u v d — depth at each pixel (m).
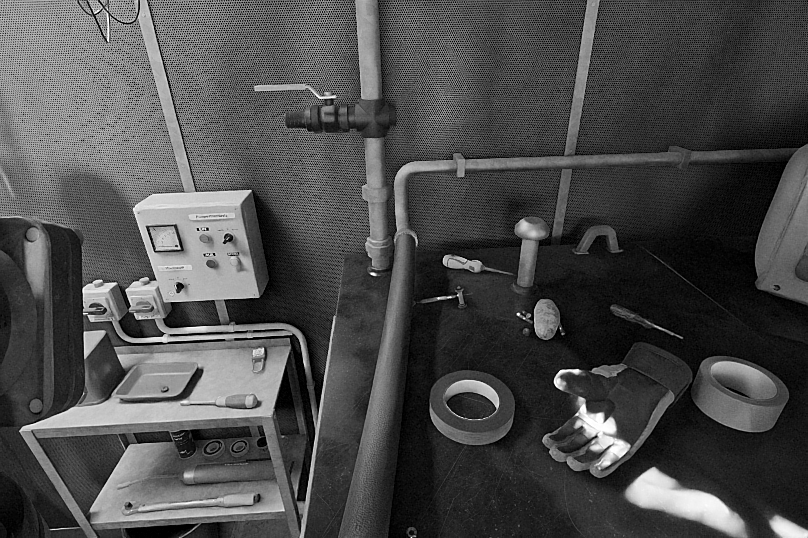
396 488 0.510
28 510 0.288
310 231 1.177
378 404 0.553
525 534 0.458
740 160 1.087
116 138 1.033
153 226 1.021
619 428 0.541
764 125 1.111
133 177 1.079
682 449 0.547
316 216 1.157
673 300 0.862
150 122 1.021
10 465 1.534
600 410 0.558
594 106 1.064
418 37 0.970
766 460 0.528
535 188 1.156
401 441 0.570
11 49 0.932
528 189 1.157
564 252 1.071
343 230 1.181
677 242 1.108
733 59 1.030
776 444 0.550
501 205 1.174
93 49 0.942
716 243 1.098
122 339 1.307
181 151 1.053
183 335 1.313
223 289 1.122
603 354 0.719
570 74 1.026
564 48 0.998
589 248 1.089
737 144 1.131
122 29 0.928
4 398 0.314
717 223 1.239
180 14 0.922
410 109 1.042
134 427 1.083
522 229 0.837
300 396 1.437
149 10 0.913
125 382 1.173
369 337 0.777
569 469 0.526
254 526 1.635
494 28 0.970
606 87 1.044
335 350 0.746
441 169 1.052
